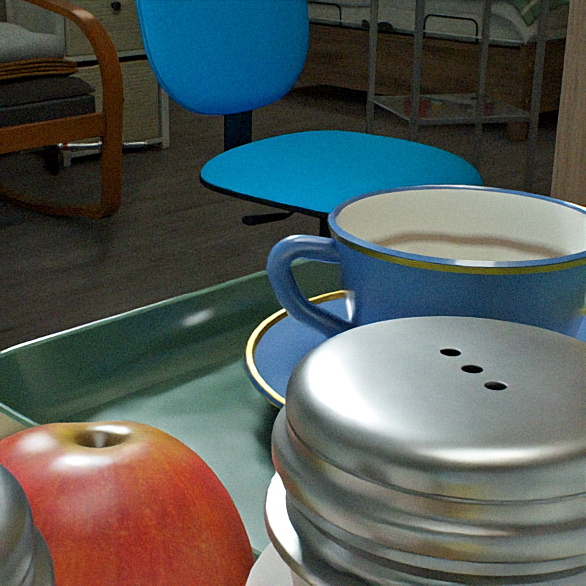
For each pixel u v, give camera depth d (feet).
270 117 15.470
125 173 12.278
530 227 1.162
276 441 0.359
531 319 0.979
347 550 0.334
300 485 0.336
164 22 6.414
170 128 14.638
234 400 1.144
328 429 0.329
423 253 1.193
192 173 12.330
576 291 0.992
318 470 0.335
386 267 0.979
